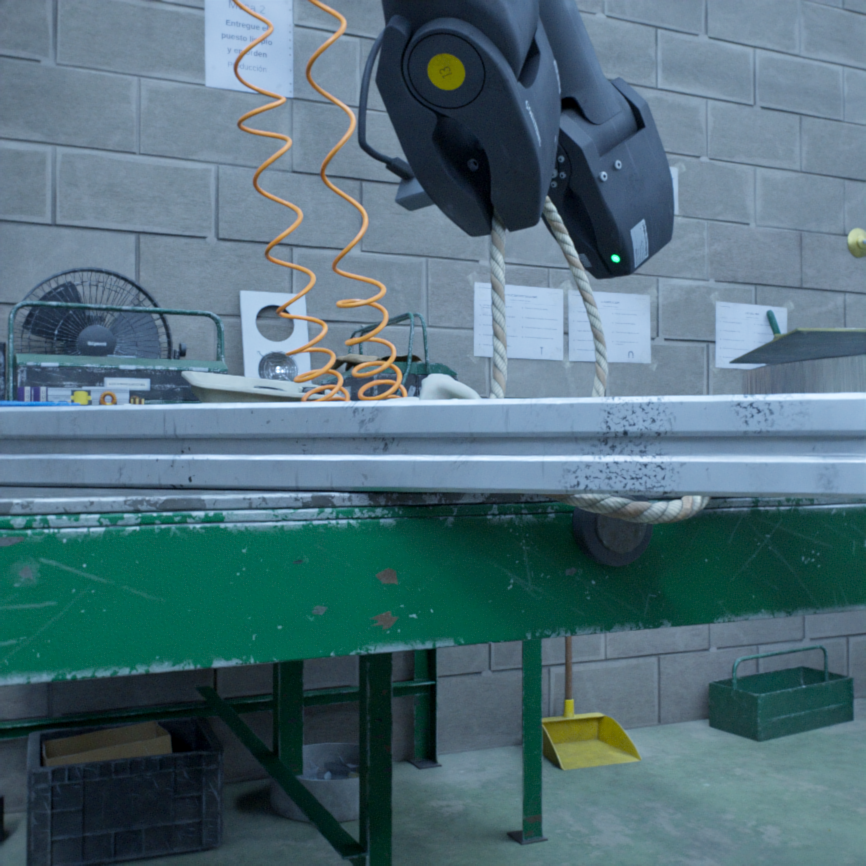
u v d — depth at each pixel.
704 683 3.243
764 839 2.246
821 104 3.488
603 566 0.378
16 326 2.428
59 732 2.330
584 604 0.374
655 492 0.304
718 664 3.267
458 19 0.461
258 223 2.673
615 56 3.143
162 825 2.137
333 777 2.480
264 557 0.326
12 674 0.295
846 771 2.719
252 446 0.354
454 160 0.521
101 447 0.375
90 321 2.420
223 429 0.352
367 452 0.340
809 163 3.461
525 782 2.227
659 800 2.495
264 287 2.679
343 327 2.768
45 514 0.302
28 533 0.297
